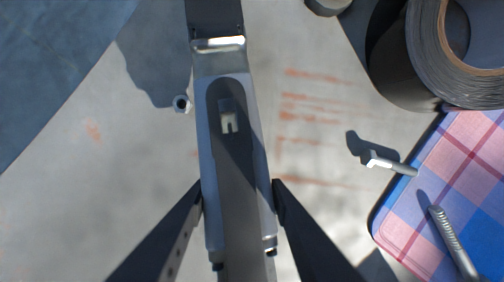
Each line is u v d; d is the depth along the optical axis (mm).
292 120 220
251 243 96
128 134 202
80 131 197
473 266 230
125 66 198
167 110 204
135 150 203
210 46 127
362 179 234
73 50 948
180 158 209
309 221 87
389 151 235
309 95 220
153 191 208
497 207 248
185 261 216
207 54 127
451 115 235
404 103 216
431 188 239
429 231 242
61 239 202
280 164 222
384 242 237
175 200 211
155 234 76
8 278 200
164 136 206
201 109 115
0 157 947
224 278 108
